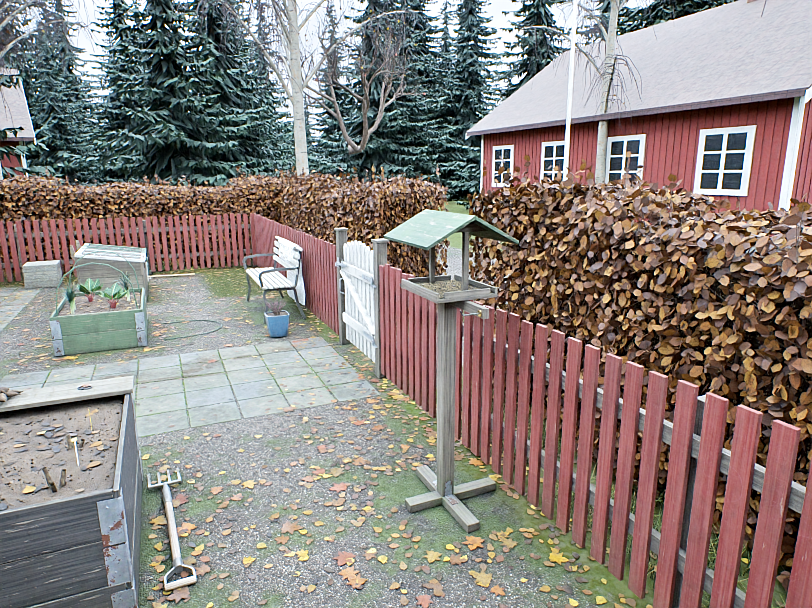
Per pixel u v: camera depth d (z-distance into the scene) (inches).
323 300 244.97
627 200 121.19
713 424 72.16
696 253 103.57
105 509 80.52
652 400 81.03
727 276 96.71
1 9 447.47
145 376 190.40
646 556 85.33
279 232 319.57
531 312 149.00
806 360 84.71
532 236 149.73
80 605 81.89
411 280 112.19
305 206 347.17
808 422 93.79
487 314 95.46
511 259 150.89
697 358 99.92
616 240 117.20
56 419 108.37
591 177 135.64
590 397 93.10
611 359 87.78
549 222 138.23
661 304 106.49
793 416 86.88
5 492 83.32
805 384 93.63
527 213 147.60
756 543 68.29
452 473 115.61
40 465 90.84
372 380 185.43
